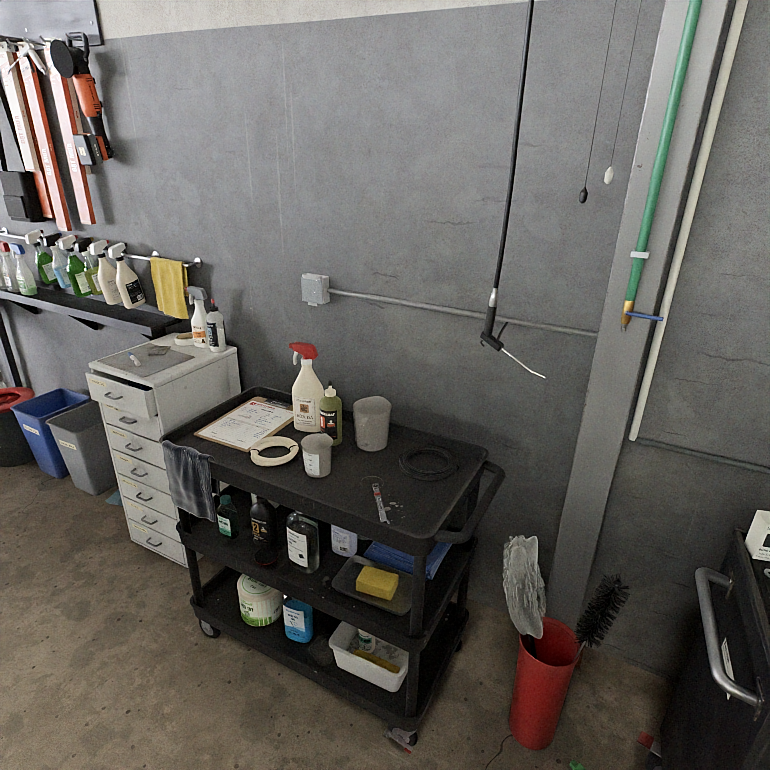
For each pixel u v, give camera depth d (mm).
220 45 1771
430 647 1781
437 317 1761
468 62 1435
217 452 1615
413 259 1725
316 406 1699
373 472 1539
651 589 1756
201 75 1850
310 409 1700
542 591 1470
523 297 1600
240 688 1793
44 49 2059
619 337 1415
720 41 1178
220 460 1578
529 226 1516
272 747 1622
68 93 2111
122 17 1918
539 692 1513
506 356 1696
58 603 2099
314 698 1767
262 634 1813
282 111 1753
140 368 1976
